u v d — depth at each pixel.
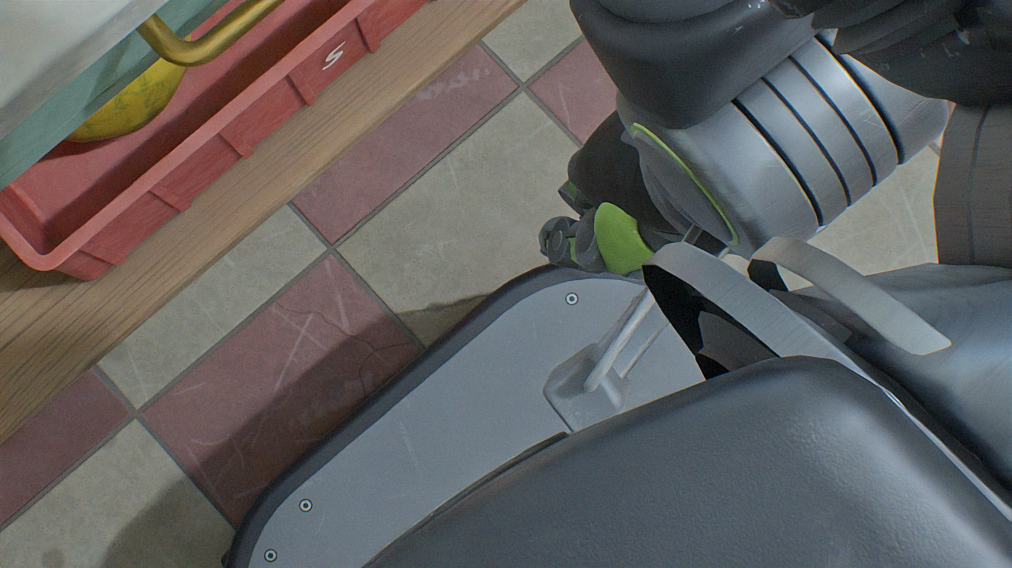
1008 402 0.231
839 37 0.285
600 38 0.474
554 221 0.725
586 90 1.529
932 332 0.241
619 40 0.470
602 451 0.215
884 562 0.210
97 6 0.683
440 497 1.241
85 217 1.332
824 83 0.491
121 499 1.497
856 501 0.211
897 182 1.501
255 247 1.524
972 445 0.235
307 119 1.340
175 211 1.323
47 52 0.681
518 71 1.535
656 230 0.627
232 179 1.336
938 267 0.281
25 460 1.507
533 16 1.541
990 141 0.291
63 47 0.682
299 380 1.505
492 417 1.248
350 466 1.248
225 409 1.504
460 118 1.531
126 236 1.283
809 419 0.213
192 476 1.498
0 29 0.684
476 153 1.526
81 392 1.514
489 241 1.513
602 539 0.212
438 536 0.216
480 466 1.243
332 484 1.247
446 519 0.218
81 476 1.502
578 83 1.530
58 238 1.329
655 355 1.248
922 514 0.211
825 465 0.212
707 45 0.459
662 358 1.247
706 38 0.458
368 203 1.524
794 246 0.268
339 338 1.508
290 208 1.528
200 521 1.491
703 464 0.213
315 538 1.242
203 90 1.342
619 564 0.212
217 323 1.516
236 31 0.780
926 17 0.258
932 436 0.224
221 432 1.502
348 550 1.239
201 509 1.492
